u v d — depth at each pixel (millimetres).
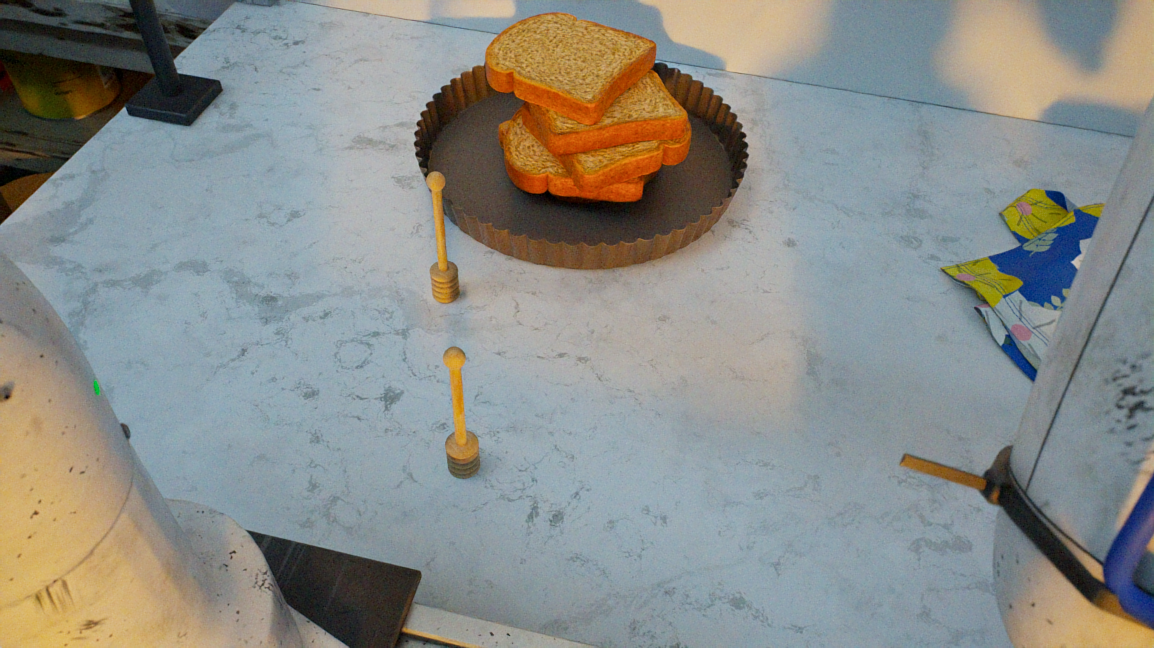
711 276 678
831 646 484
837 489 553
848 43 829
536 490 542
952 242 718
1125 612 163
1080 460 177
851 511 543
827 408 596
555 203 725
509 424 574
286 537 512
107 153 743
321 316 630
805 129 816
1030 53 799
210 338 611
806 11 816
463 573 503
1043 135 829
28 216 686
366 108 805
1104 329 176
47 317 234
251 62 847
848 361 626
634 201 699
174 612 316
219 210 701
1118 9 755
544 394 592
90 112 1523
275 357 603
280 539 461
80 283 640
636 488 546
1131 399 167
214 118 783
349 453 553
